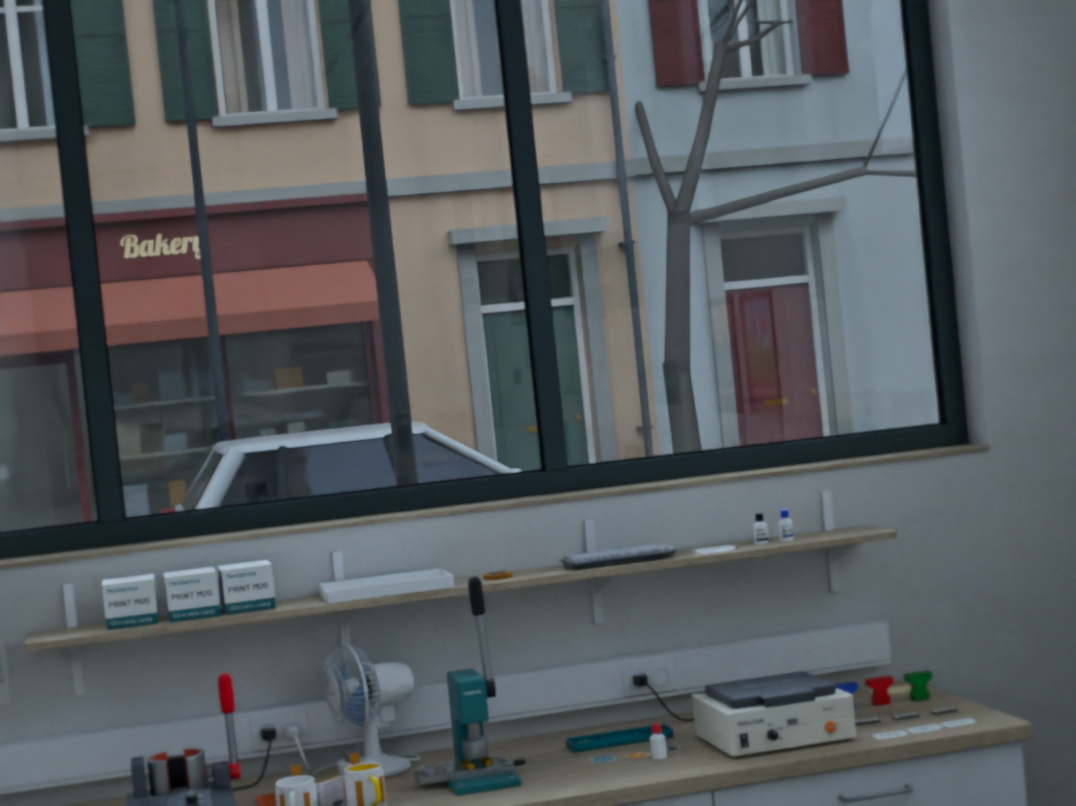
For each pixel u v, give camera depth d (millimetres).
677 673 4481
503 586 4225
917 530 4671
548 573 4294
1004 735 4029
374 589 4162
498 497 4538
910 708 4320
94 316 4317
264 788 4165
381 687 4181
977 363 4730
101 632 4045
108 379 4327
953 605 4695
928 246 4810
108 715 4223
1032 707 4747
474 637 4415
